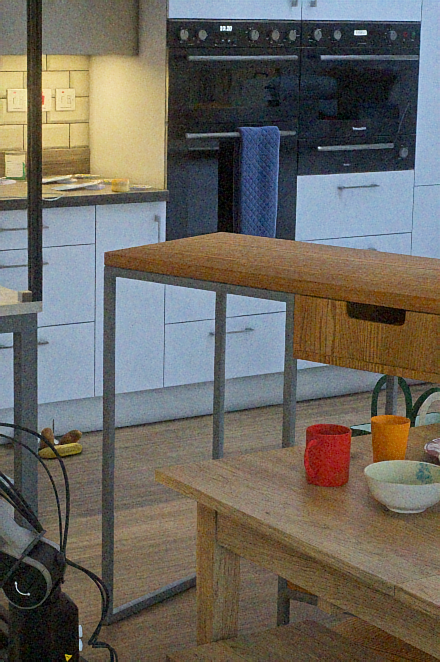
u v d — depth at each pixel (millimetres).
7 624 2263
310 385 6657
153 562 4708
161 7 5941
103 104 6368
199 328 6224
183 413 6332
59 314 5875
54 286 5843
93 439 6006
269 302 6386
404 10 6500
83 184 6025
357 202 6541
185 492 2924
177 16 5927
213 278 3854
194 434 6103
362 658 2916
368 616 2590
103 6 5991
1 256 5705
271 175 6179
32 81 4101
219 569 2971
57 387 5924
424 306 3523
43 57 6315
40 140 4143
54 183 6167
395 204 6652
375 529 2690
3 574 2033
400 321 4052
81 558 4730
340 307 3649
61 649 2076
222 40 6044
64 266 5851
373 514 2769
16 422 4294
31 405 4276
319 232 6461
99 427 6130
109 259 4038
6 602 4375
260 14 6125
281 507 2797
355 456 3120
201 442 5994
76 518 5092
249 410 6477
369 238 6608
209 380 6293
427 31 6584
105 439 4135
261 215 6197
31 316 4229
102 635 4162
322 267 3877
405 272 3831
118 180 5930
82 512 5152
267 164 6162
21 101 6287
